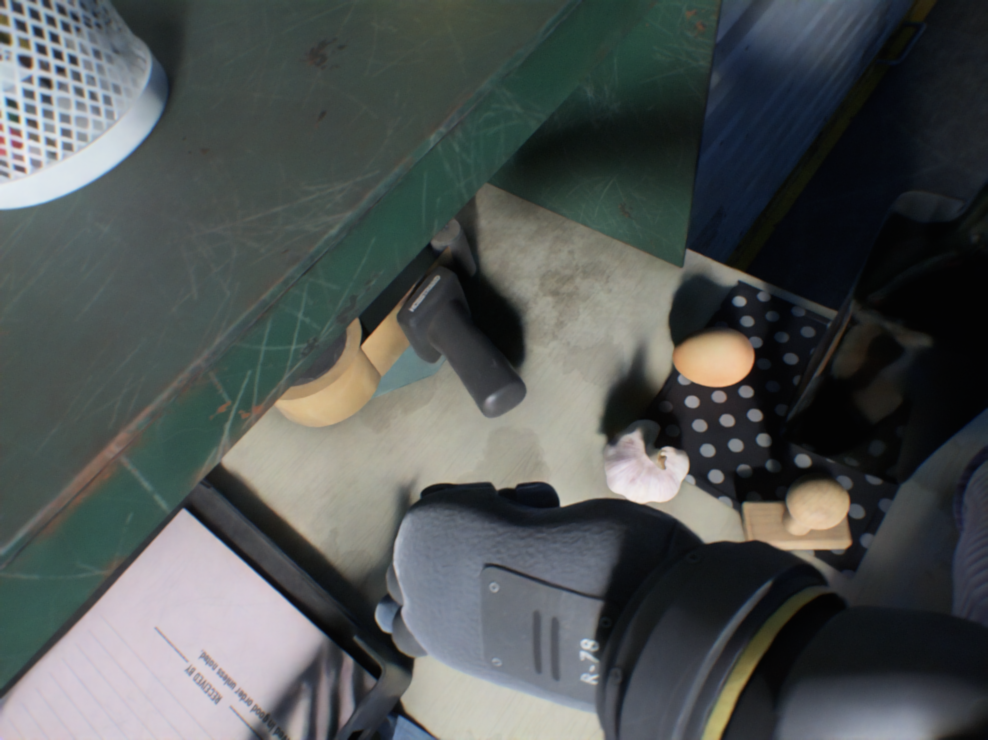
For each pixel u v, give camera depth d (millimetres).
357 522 446
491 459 452
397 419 482
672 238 483
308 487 466
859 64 1642
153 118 203
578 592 144
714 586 120
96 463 143
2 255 185
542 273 529
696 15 328
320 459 476
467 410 476
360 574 427
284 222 171
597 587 142
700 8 324
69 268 177
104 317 165
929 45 1876
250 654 405
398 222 186
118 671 413
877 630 104
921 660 95
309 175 179
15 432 151
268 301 160
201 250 171
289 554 443
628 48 371
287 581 429
